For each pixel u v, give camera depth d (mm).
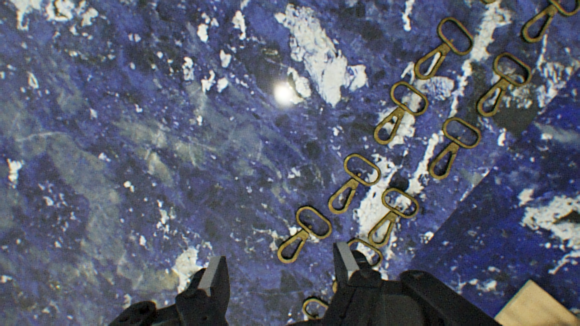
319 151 431
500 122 433
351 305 124
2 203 428
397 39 416
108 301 449
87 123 418
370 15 411
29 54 406
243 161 430
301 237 439
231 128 424
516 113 432
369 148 432
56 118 417
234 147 427
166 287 449
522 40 420
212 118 422
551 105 435
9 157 421
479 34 418
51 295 446
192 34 408
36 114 415
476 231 454
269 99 421
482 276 463
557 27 420
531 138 440
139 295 449
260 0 406
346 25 412
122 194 431
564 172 447
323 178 436
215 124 423
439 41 418
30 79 410
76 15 402
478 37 418
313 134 428
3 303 445
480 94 428
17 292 444
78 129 419
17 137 418
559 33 421
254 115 423
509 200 450
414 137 432
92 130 420
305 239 440
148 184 430
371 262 452
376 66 419
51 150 421
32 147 420
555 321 465
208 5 405
